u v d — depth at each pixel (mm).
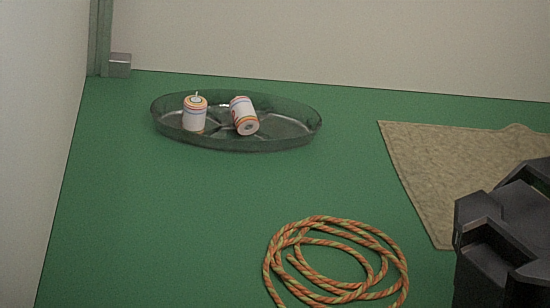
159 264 1191
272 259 1213
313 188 1389
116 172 1368
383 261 1240
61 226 1240
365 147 1516
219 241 1248
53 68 1067
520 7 1657
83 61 1530
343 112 1616
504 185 665
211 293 1153
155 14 1627
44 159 1060
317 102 1638
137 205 1300
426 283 1221
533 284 572
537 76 1720
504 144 1573
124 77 1635
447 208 1378
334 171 1439
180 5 1622
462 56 1694
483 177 1469
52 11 1004
